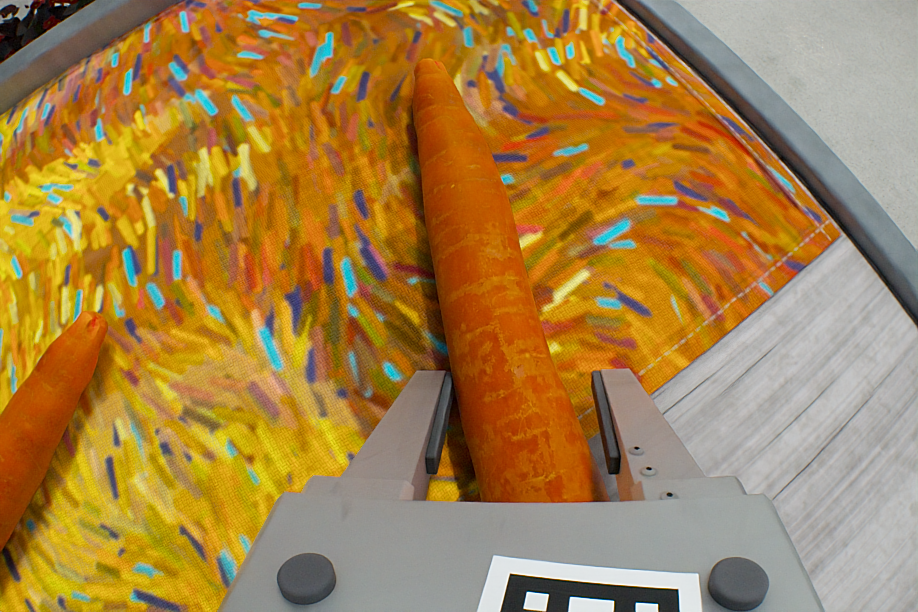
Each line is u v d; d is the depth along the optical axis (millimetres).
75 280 150
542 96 165
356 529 60
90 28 177
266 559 56
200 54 180
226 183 159
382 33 178
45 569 120
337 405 135
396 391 135
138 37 187
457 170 134
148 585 119
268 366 139
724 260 144
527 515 61
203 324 144
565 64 170
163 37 185
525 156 158
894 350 133
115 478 129
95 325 133
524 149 158
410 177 157
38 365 125
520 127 161
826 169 148
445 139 139
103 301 147
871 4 1048
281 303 145
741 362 135
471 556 56
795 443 126
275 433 133
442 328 140
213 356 140
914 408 127
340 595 51
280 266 148
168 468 130
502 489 106
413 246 149
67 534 124
